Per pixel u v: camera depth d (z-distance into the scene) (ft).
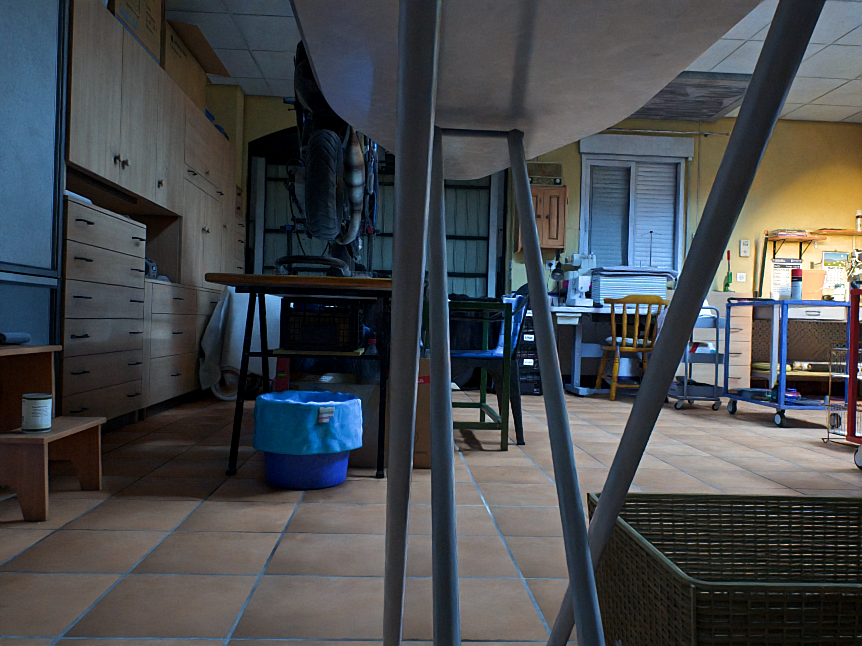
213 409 13.720
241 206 19.127
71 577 4.824
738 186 1.118
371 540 5.834
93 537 5.695
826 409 13.398
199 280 14.921
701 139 20.690
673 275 18.620
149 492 7.186
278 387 8.560
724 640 2.522
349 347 8.327
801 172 20.843
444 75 2.183
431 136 1.073
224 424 11.857
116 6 10.342
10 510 6.391
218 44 16.331
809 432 13.007
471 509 6.902
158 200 12.219
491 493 7.581
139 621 4.167
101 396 10.071
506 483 8.102
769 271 20.805
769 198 20.797
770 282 20.807
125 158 10.691
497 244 20.446
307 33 1.894
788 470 9.343
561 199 19.289
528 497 7.452
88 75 9.344
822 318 18.531
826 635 2.548
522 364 18.282
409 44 0.966
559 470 1.726
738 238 20.755
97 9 9.558
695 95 18.431
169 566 5.091
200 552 5.412
